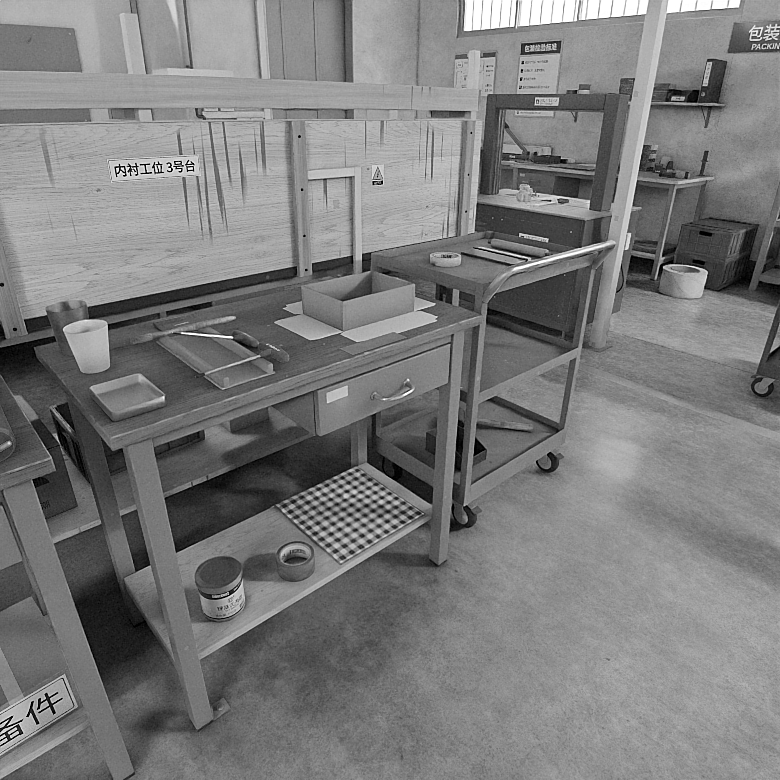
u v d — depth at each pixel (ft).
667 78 15.696
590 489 6.799
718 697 4.350
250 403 3.275
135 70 4.076
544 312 10.921
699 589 5.368
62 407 6.184
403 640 4.828
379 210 6.012
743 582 5.448
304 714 4.212
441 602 5.211
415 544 5.907
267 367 3.415
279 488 6.745
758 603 5.208
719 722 4.165
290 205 5.272
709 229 14.175
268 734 4.067
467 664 4.621
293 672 4.533
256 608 4.378
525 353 6.390
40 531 2.785
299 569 4.581
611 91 16.949
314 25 19.157
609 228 10.390
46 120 10.117
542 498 6.633
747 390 9.294
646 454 7.509
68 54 9.988
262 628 4.918
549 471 7.033
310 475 6.992
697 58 14.994
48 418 8.161
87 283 4.309
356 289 4.743
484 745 4.016
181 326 4.155
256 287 5.468
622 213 9.673
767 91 14.058
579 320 6.240
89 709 3.348
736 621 5.021
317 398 3.778
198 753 3.930
